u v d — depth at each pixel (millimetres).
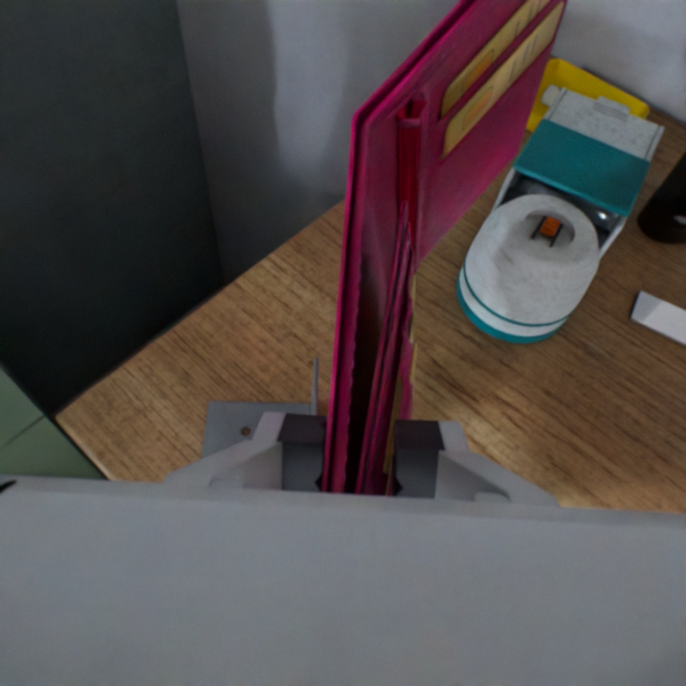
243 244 1163
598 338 332
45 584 62
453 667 54
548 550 70
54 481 82
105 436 279
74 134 816
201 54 846
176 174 1022
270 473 113
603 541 72
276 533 71
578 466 290
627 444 299
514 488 99
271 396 297
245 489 82
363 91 667
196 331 314
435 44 132
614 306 346
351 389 120
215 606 60
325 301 331
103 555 66
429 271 349
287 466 117
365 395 166
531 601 62
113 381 295
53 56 724
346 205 123
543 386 313
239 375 302
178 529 72
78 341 1102
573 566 68
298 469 117
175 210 1080
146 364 301
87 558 66
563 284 283
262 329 318
